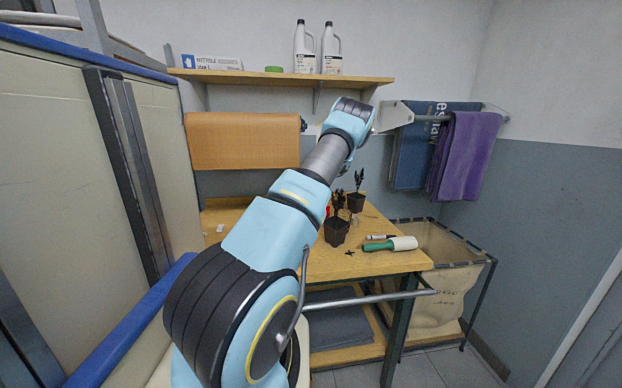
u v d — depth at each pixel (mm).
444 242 1233
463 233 1213
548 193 821
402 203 1322
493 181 1033
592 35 694
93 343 207
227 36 891
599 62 681
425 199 1339
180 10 839
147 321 217
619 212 650
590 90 702
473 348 1155
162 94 302
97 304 211
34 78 161
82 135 194
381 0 934
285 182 253
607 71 665
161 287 253
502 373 1011
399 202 1316
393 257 701
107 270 221
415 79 1074
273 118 737
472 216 1153
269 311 166
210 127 706
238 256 201
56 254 175
